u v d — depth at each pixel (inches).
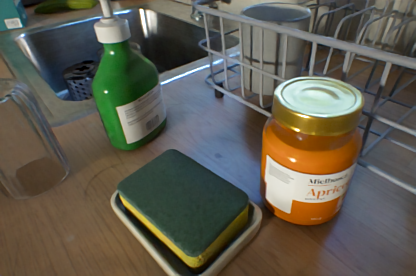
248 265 8.11
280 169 7.86
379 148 11.77
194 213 7.95
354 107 6.86
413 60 7.10
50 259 8.59
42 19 32.14
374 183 10.28
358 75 17.08
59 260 8.55
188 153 12.17
